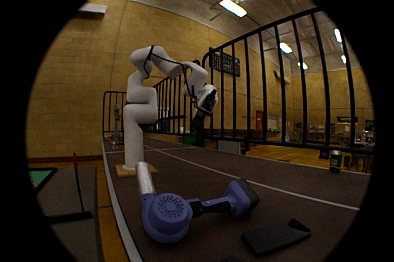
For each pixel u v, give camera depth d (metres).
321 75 9.824
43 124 3.110
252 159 1.059
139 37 4.649
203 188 0.543
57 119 3.380
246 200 0.316
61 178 2.302
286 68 11.409
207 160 1.033
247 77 1.193
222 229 0.298
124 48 4.405
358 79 7.347
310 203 0.367
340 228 0.223
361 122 7.512
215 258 0.212
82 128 3.879
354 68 7.452
